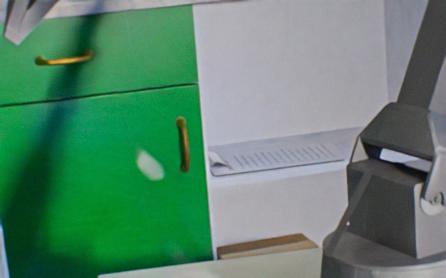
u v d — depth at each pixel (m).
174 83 2.357
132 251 2.408
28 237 2.348
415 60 0.939
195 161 2.402
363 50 2.788
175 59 2.347
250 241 2.739
